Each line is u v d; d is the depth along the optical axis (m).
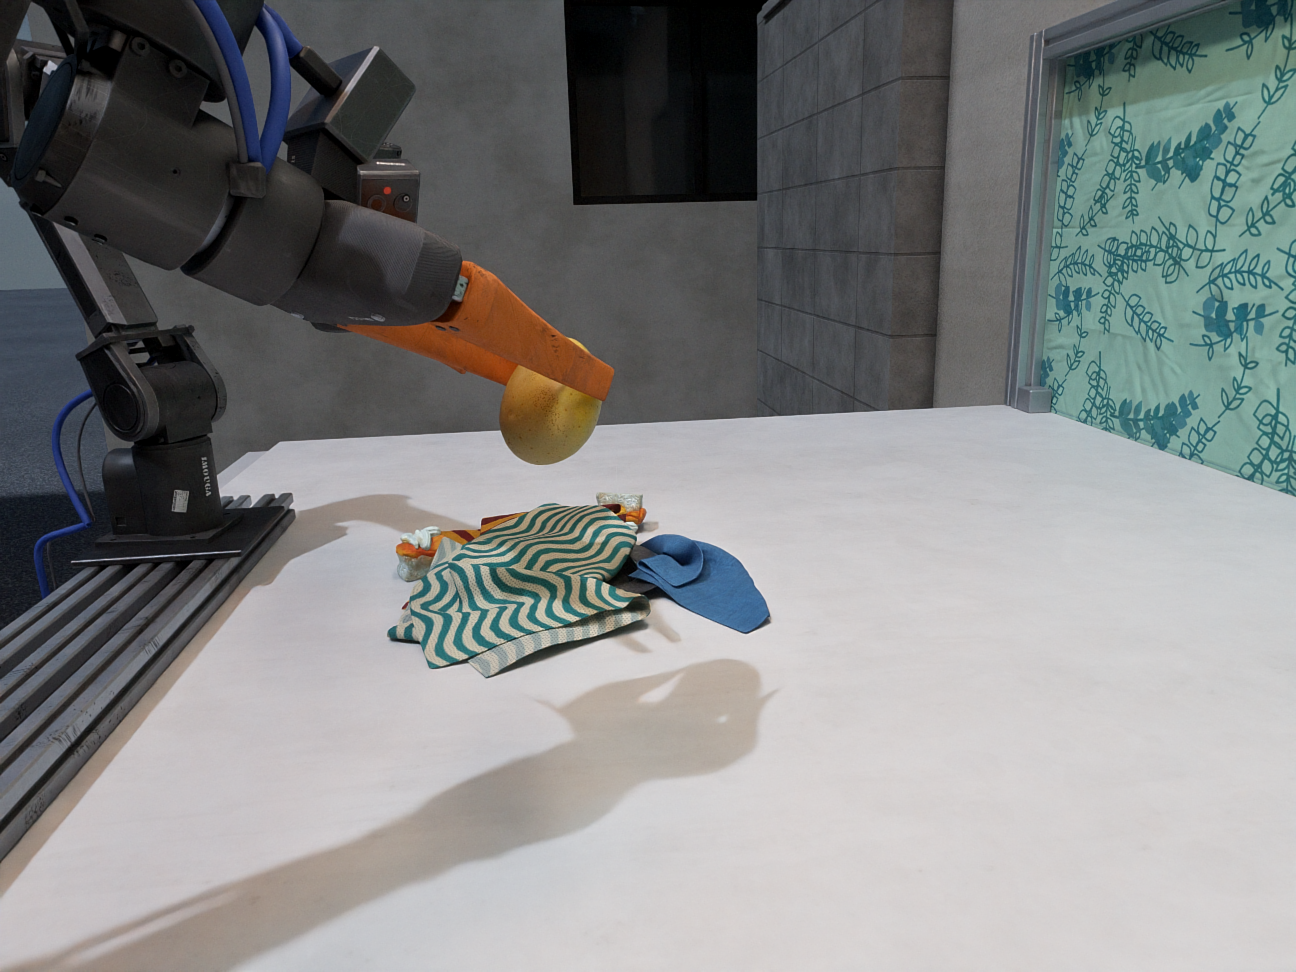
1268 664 0.616
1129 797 0.479
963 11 2.083
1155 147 1.169
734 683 0.611
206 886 0.432
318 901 0.420
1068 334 1.387
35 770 0.485
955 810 0.472
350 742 0.552
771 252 3.426
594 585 0.710
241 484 1.151
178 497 0.809
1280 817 0.460
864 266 2.466
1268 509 0.940
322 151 0.365
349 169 0.374
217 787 0.510
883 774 0.505
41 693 0.572
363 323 0.392
